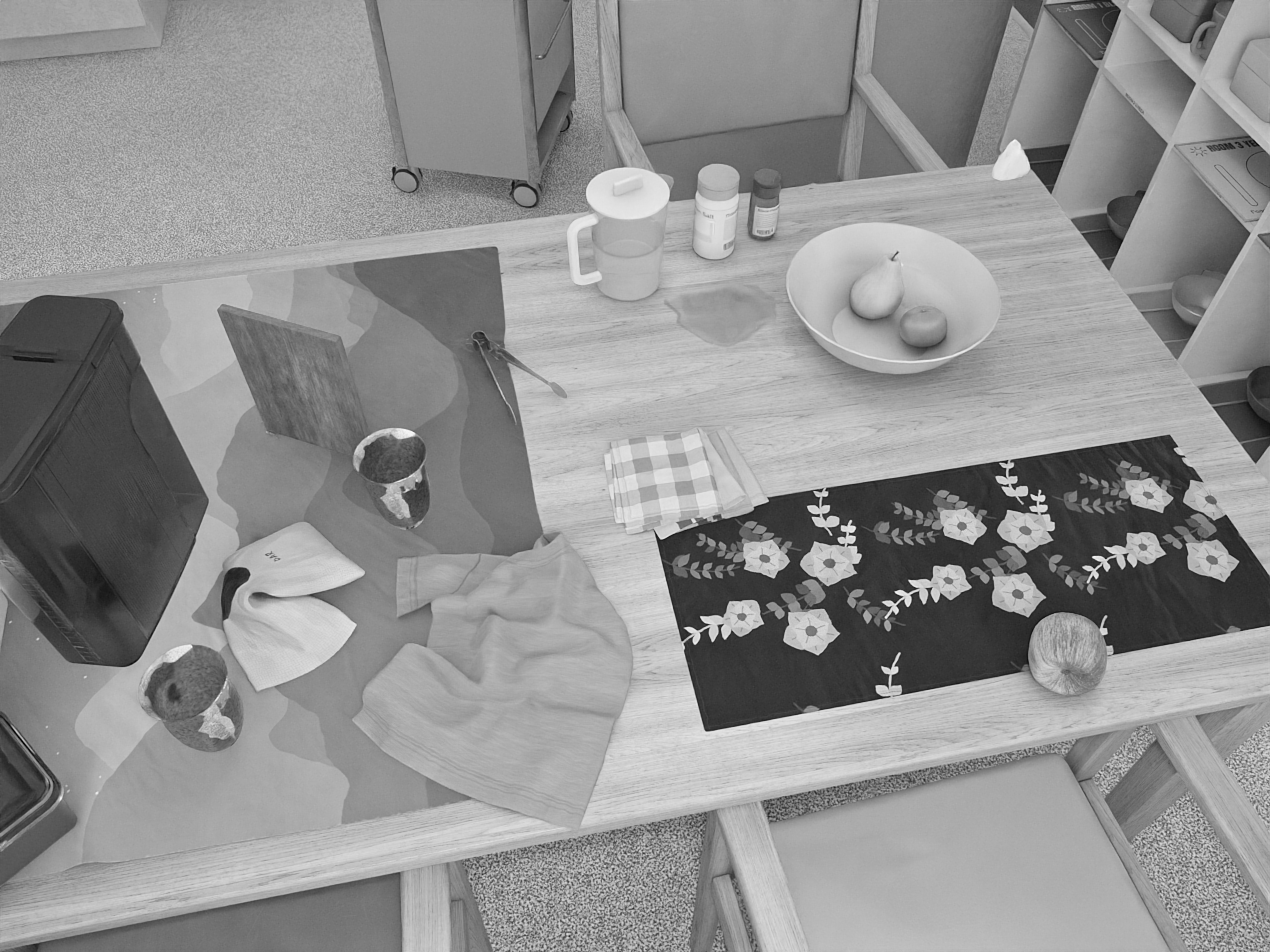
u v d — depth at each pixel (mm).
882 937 1200
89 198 2857
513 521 1208
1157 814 1501
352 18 3507
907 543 1189
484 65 2525
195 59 3332
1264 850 1061
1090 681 1023
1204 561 1175
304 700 1060
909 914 1216
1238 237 2423
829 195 1616
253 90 3215
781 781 1008
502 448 1279
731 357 1385
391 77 2600
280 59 3334
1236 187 2051
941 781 1336
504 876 1690
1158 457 1274
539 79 2616
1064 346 1401
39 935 919
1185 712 1065
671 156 2454
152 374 1359
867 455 1275
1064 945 1196
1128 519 1213
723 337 1409
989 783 1328
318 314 1435
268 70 3291
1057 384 1355
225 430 1297
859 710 1056
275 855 961
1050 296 1466
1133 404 1332
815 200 1608
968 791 1321
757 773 1013
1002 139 2834
